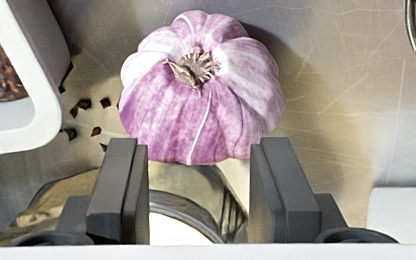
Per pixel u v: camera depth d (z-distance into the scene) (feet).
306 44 0.860
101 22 0.907
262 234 0.386
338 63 0.866
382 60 0.850
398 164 0.939
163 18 0.883
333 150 0.949
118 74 0.952
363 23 0.826
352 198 0.993
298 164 0.400
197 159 0.789
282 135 0.953
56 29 0.897
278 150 0.424
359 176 0.966
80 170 1.080
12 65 0.886
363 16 0.821
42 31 0.863
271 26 0.856
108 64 0.946
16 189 1.140
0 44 0.872
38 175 1.108
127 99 0.791
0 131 0.876
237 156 0.798
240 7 0.850
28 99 0.915
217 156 0.786
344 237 0.336
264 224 0.376
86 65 0.955
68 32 0.929
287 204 0.344
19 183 1.129
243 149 0.785
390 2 0.803
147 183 0.448
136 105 0.783
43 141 0.866
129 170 0.390
